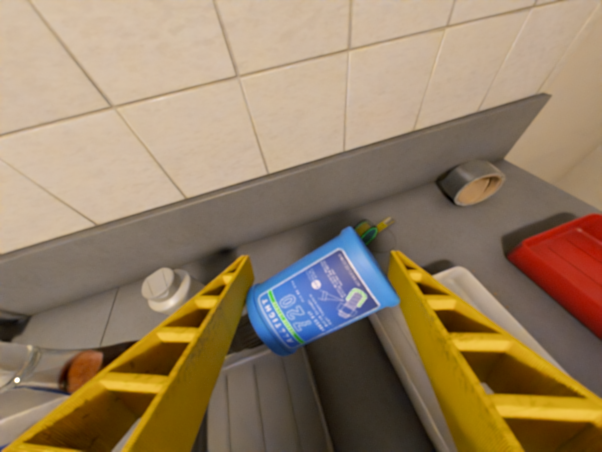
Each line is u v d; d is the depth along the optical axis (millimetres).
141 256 389
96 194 294
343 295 81
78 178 271
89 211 309
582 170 770
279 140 321
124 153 267
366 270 76
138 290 422
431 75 321
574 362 264
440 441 208
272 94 270
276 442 251
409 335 306
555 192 445
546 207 424
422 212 458
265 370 301
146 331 365
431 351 60
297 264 91
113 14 182
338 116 322
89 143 247
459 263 371
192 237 395
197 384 59
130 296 415
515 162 613
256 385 290
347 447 243
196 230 384
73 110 221
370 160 391
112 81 214
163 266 430
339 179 403
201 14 199
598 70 434
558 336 284
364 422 255
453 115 394
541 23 313
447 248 393
